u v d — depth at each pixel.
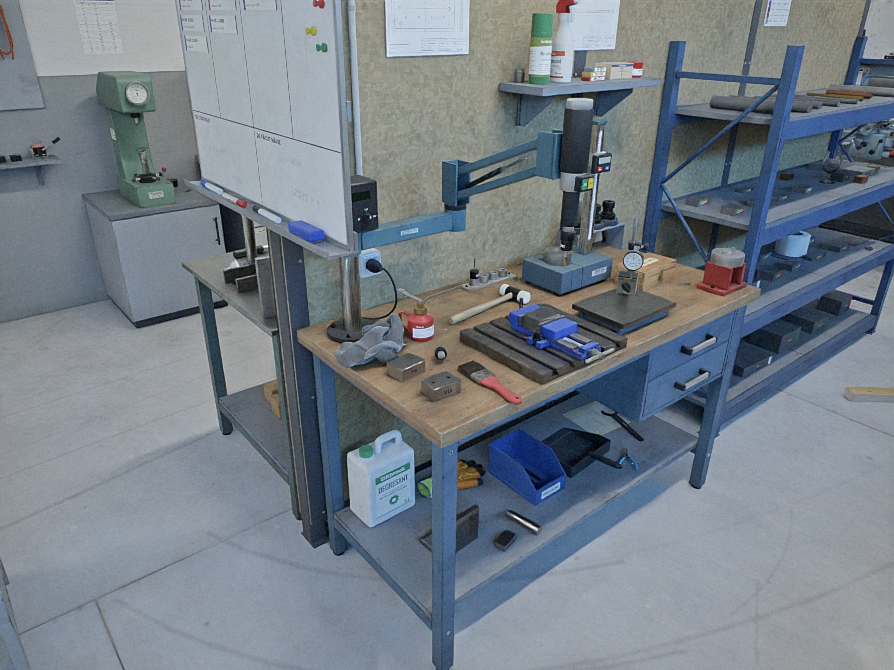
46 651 1.914
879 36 5.031
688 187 3.014
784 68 2.268
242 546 2.298
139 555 2.256
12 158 3.604
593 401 2.805
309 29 1.334
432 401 1.566
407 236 1.879
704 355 2.208
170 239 3.780
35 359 3.529
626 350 1.819
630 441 2.542
